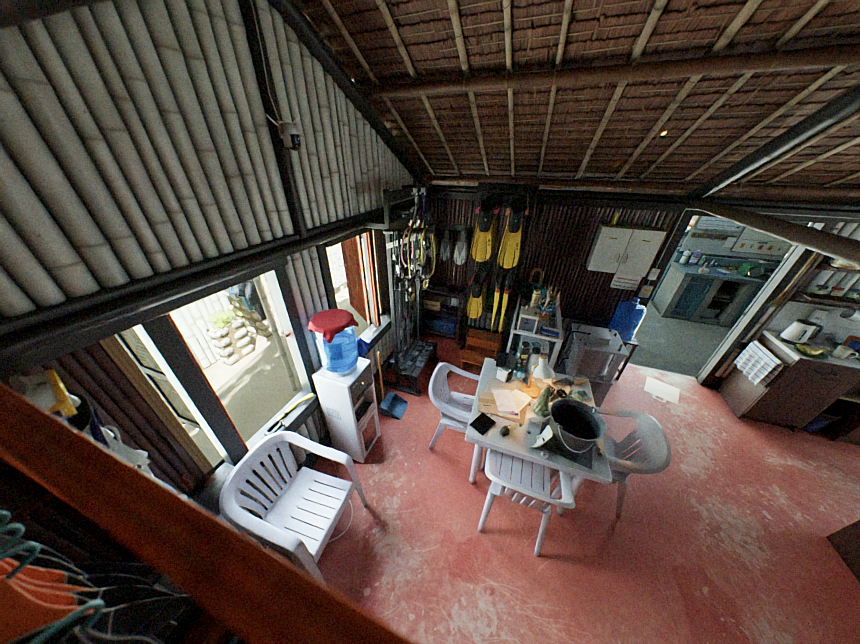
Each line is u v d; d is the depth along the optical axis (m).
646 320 4.572
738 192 2.385
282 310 1.753
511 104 1.906
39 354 0.842
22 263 0.795
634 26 1.296
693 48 1.351
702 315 4.533
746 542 1.928
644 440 1.901
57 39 0.780
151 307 1.069
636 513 2.081
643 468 1.700
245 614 0.222
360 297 2.984
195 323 3.223
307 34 1.441
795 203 2.271
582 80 1.520
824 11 1.120
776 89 1.494
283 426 1.883
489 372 2.386
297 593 0.233
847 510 2.110
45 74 0.804
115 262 0.979
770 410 2.677
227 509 1.444
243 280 1.410
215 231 1.270
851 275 2.345
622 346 2.520
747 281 3.986
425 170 3.259
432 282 3.893
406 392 3.119
